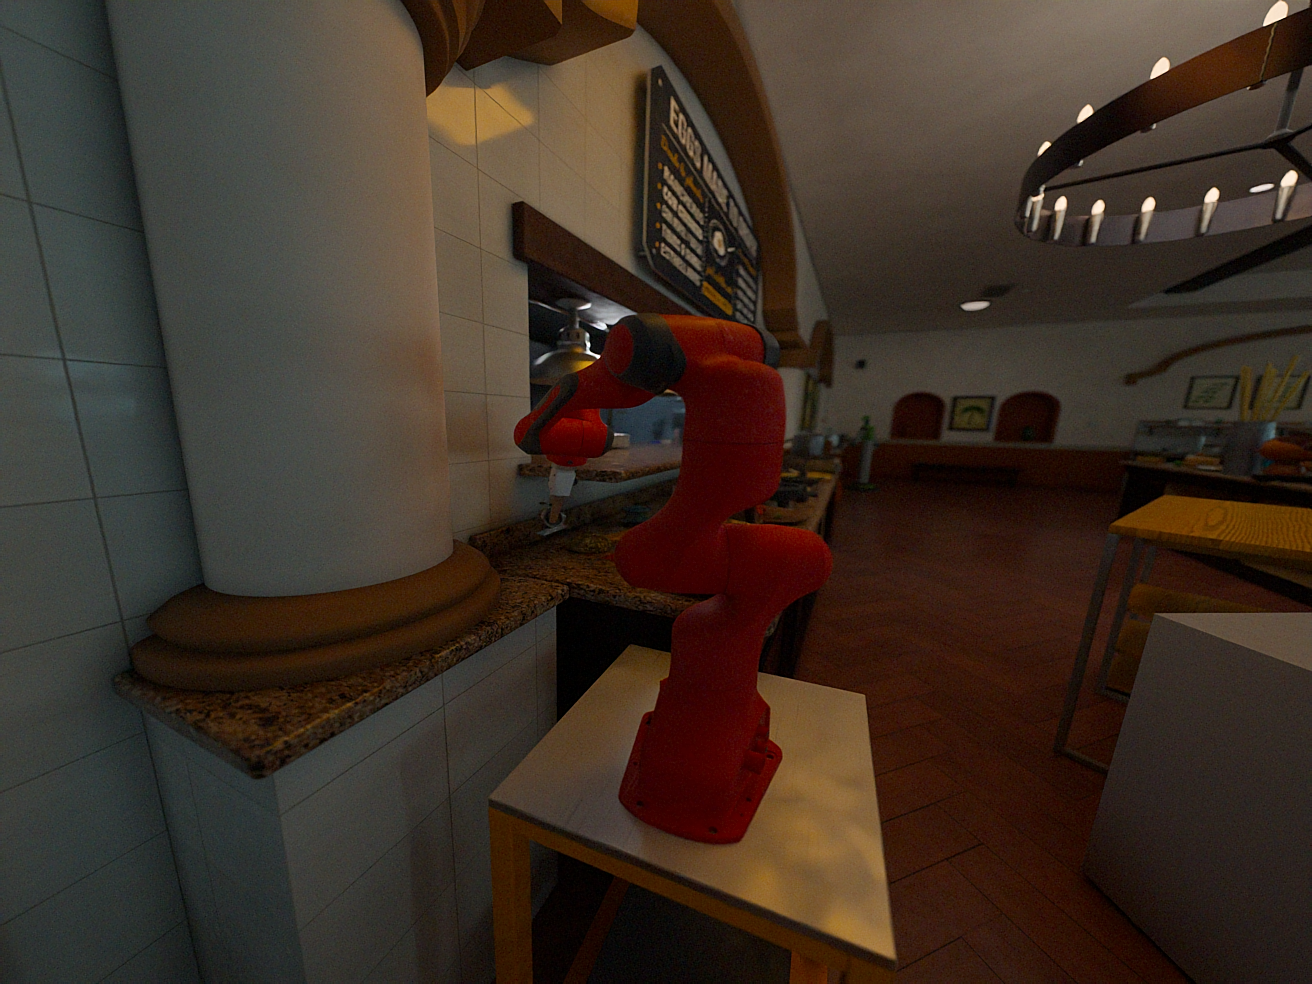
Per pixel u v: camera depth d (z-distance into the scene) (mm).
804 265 4350
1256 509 1570
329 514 568
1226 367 6592
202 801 534
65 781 516
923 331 8041
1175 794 859
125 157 501
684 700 537
